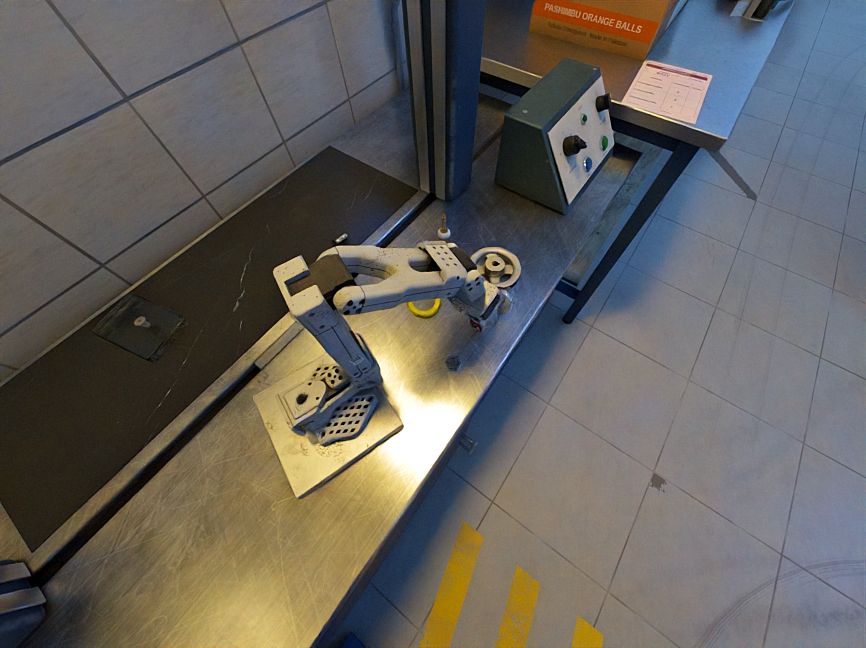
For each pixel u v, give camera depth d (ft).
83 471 1.405
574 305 4.196
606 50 2.594
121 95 1.518
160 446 1.454
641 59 2.515
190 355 1.655
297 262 0.823
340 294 0.797
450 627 3.075
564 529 3.432
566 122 1.882
